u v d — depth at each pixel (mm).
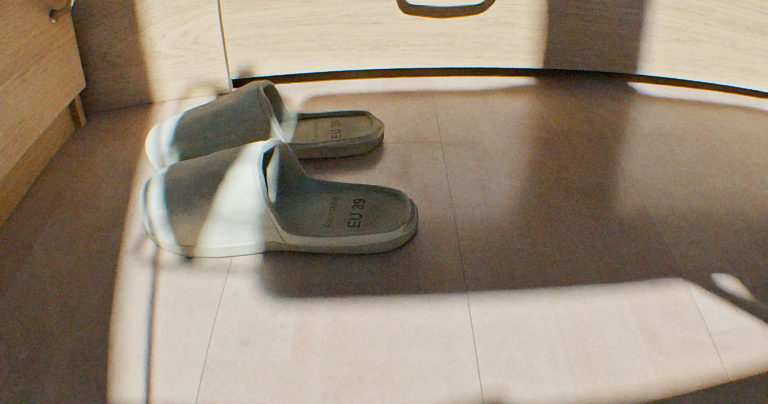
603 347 355
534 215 475
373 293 403
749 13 613
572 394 326
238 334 369
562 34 657
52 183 538
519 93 676
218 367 345
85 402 308
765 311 366
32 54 475
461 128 600
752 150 582
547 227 461
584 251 436
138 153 579
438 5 631
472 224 466
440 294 401
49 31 504
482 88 686
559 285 405
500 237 452
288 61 670
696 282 400
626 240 445
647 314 377
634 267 418
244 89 524
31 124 490
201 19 621
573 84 705
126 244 448
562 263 425
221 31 638
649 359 343
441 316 384
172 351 354
